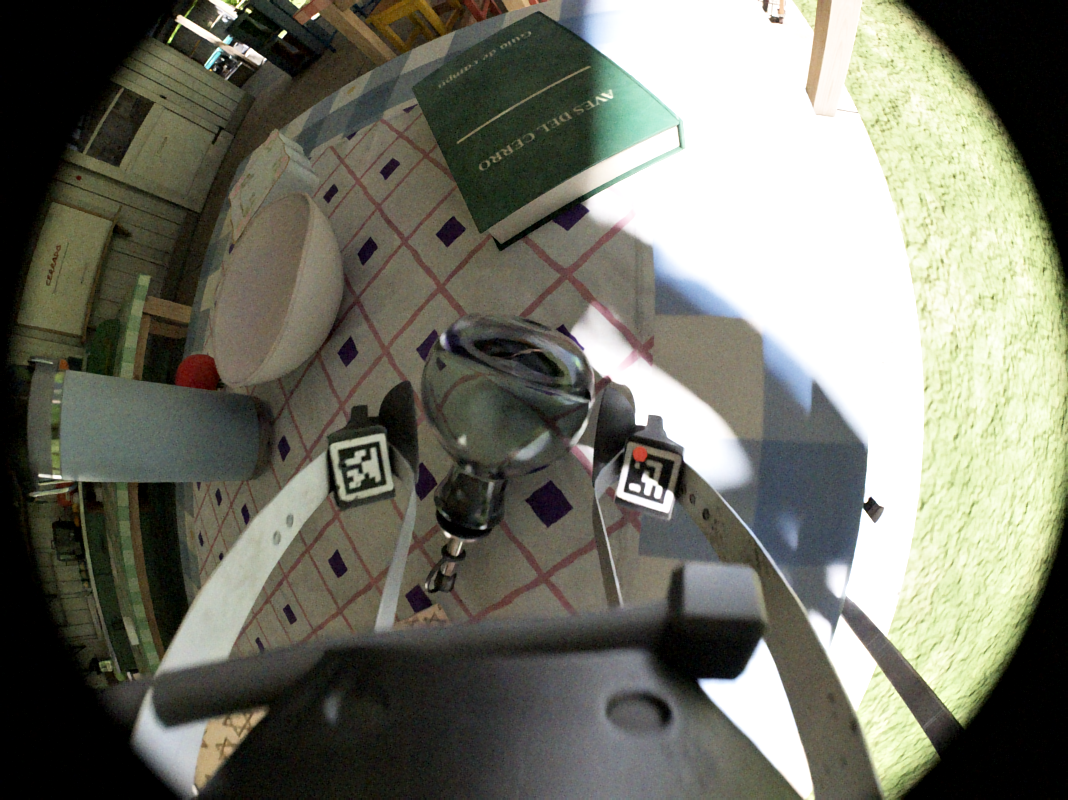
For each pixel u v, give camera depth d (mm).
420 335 240
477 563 210
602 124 179
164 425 191
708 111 184
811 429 155
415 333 242
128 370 869
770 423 163
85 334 1513
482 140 209
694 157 187
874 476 682
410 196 262
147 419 178
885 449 677
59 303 1308
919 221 646
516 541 203
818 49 547
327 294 224
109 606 1358
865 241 722
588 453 194
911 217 657
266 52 1866
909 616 574
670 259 188
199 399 230
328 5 767
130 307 852
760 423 165
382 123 296
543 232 215
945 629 522
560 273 209
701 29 188
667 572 173
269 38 1730
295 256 277
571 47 194
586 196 205
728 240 177
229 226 421
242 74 3200
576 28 229
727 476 168
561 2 240
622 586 180
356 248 278
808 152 160
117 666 1211
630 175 197
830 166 155
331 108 351
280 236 262
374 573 239
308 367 284
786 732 132
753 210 173
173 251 2372
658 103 168
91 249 1519
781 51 164
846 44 466
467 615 210
